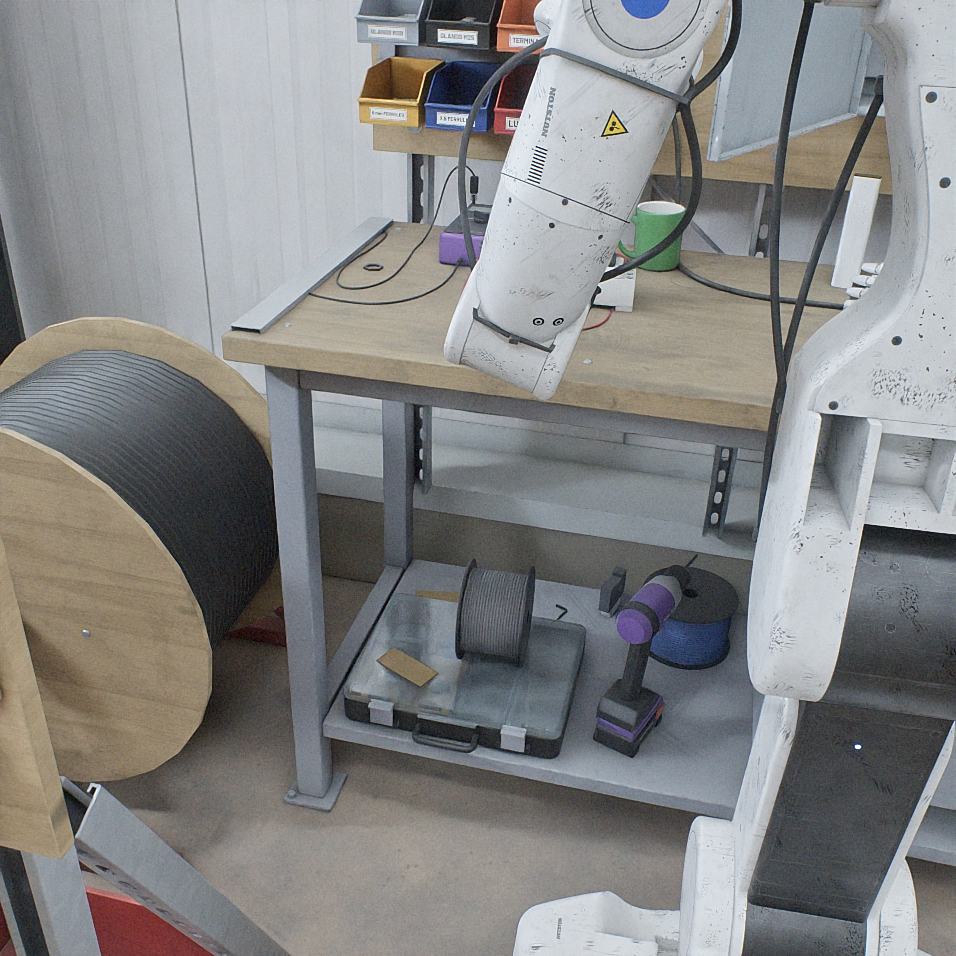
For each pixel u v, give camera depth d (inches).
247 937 44.95
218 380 71.17
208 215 89.38
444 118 63.02
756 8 43.87
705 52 64.39
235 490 69.03
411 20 60.41
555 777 65.86
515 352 29.51
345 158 83.92
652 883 66.76
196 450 66.87
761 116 47.83
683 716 70.44
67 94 87.14
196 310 94.30
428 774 74.49
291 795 71.56
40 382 67.28
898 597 26.74
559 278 27.03
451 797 72.64
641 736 66.96
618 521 85.05
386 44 68.07
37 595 61.87
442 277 63.19
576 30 23.85
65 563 59.99
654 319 57.88
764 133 48.71
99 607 61.07
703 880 37.49
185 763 74.69
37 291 97.55
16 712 23.81
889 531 27.60
